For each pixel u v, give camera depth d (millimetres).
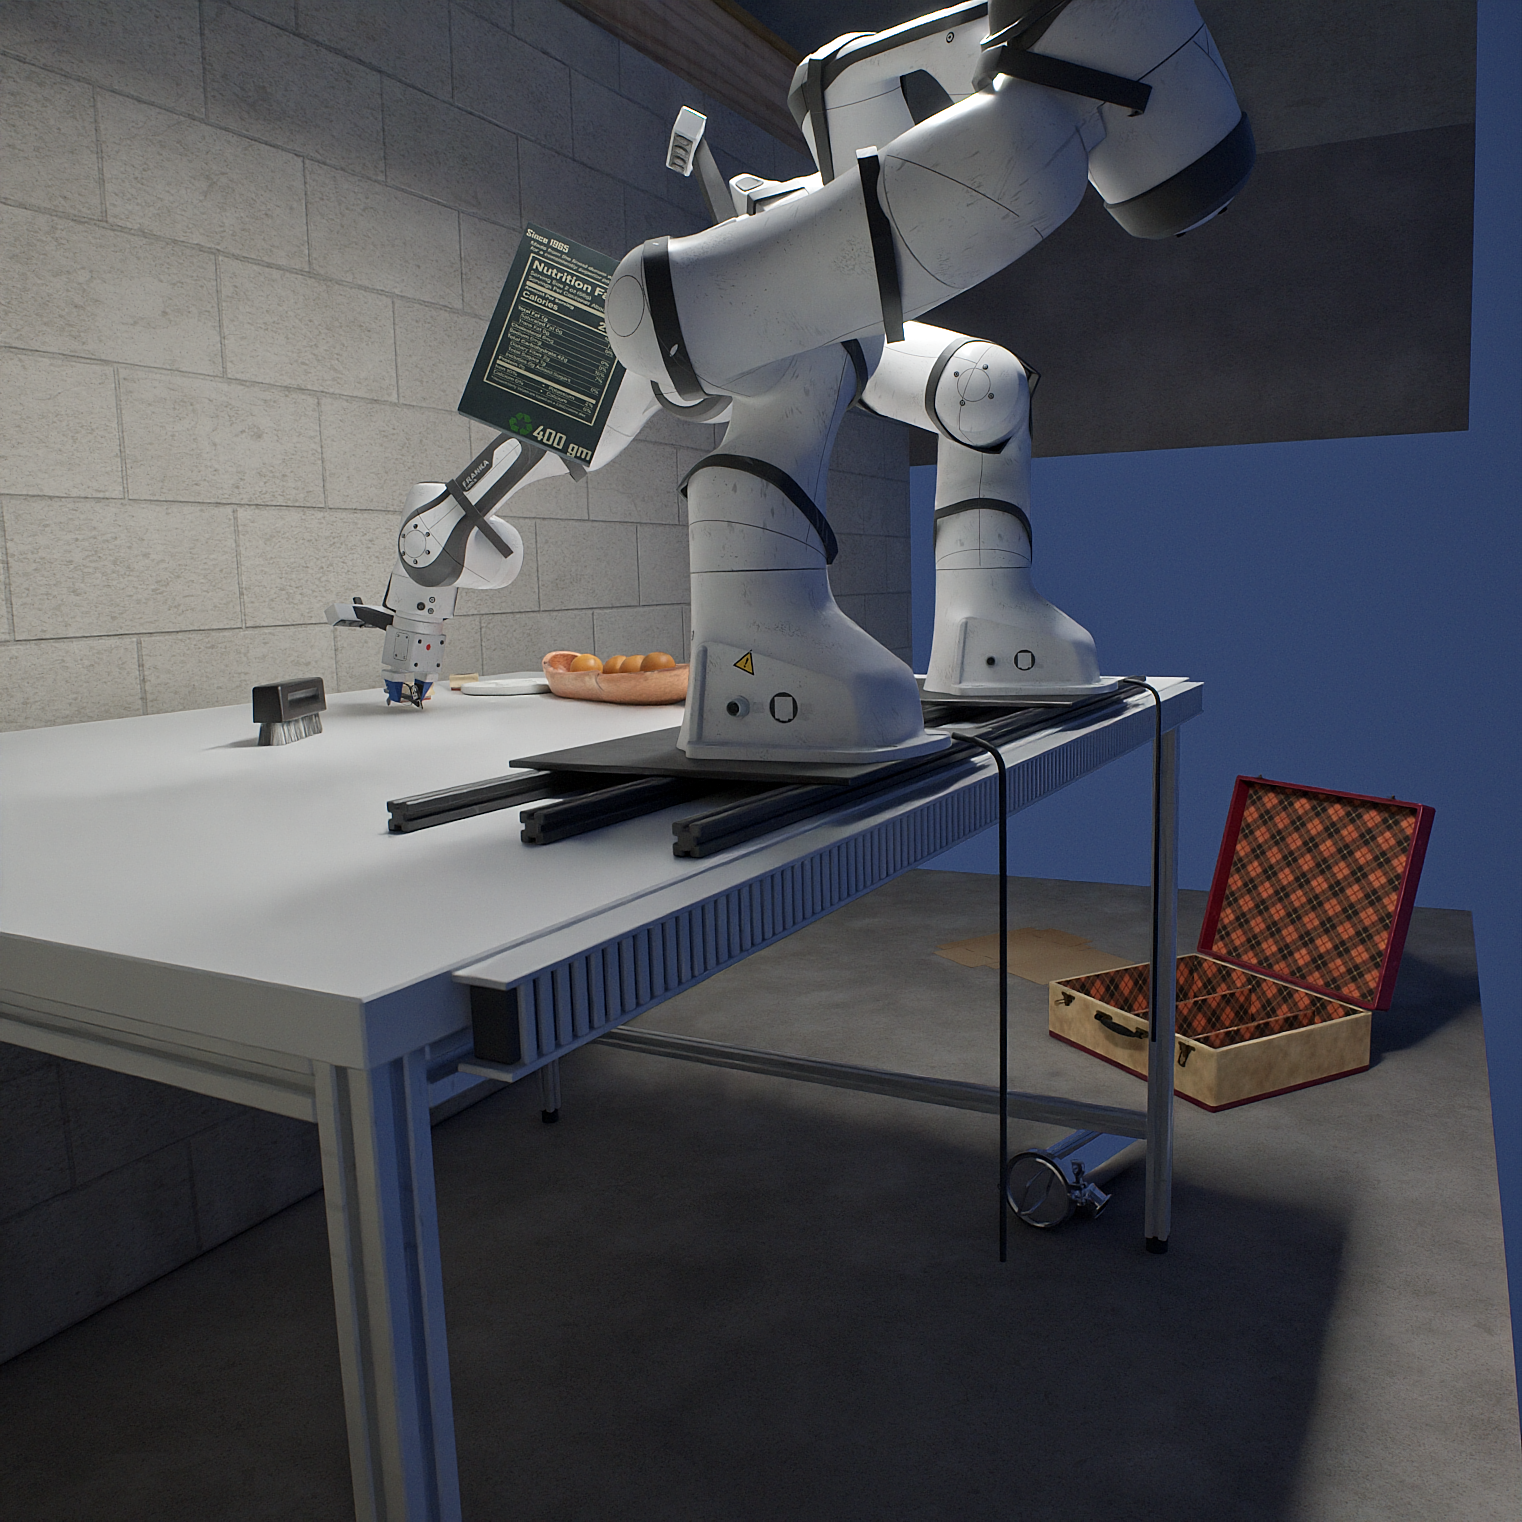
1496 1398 1638
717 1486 1535
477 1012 552
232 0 2062
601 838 822
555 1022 572
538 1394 1724
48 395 1819
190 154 2008
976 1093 2149
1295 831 3063
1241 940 3143
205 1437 1642
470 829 866
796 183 1243
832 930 4013
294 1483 1553
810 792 870
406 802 858
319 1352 1831
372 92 2346
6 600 1777
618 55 3035
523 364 1232
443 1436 571
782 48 3780
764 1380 1743
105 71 1869
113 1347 1848
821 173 1182
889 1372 1752
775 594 994
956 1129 2531
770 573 994
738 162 3568
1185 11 790
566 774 1006
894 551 4692
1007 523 1459
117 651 1936
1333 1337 1791
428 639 1755
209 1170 2118
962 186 808
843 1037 3066
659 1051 2454
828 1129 2550
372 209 2360
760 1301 1939
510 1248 2117
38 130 1783
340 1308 554
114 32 1878
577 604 2980
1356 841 2906
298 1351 1834
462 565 1616
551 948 584
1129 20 779
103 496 1904
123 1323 1911
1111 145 824
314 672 2285
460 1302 1957
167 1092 2041
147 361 1959
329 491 2299
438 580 1613
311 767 1205
